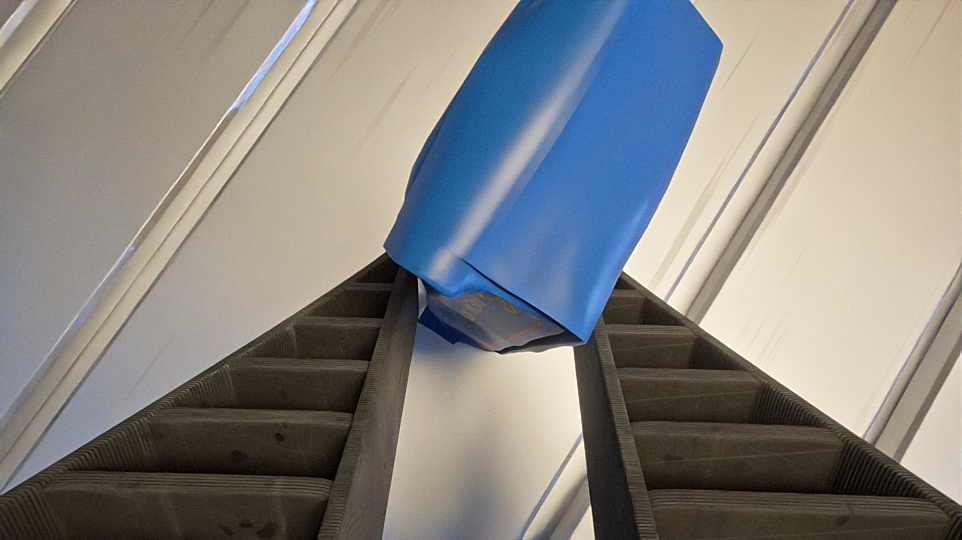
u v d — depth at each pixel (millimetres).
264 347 90
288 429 76
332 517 63
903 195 181
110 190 174
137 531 70
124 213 174
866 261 179
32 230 172
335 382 86
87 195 174
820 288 178
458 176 61
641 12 64
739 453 76
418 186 63
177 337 171
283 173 176
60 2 188
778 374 175
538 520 180
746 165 181
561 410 172
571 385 173
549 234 62
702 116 182
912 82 185
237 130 185
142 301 172
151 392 169
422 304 186
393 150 178
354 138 178
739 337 175
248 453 78
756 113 183
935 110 185
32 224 173
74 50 178
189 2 181
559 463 170
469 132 62
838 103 184
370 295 103
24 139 175
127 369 169
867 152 182
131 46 179
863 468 73
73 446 167
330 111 179
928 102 185
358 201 176
